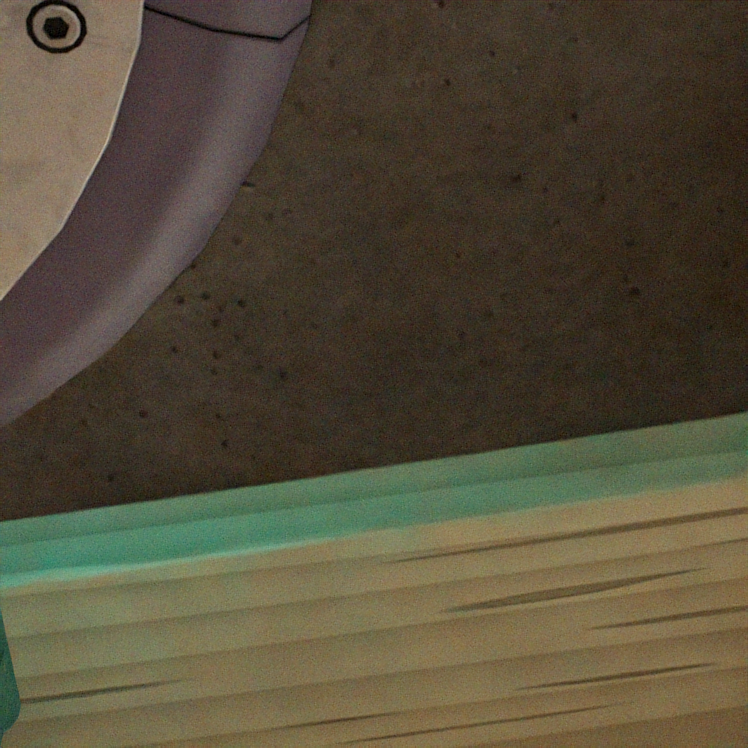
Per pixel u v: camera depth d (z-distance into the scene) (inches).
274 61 11.58
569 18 22.74
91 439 26.46
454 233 24.51
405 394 26.00
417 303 25.14
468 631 16.42
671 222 24.40
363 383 25.89
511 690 16.84
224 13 11.25
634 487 15.58
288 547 15.88
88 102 11.53
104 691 16.86
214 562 15.97
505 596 16.19
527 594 16.17
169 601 16.22
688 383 25.89
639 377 25.83
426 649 16.55
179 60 11.40
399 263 24.77
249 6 11.28
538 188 24.12
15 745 17.28
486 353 25.60
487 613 16.30
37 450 26.57
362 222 24.41
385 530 15.78
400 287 24.99
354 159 23.88
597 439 16.08
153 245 12.24
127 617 16.33
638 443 15.95
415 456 26.63
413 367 25.74
